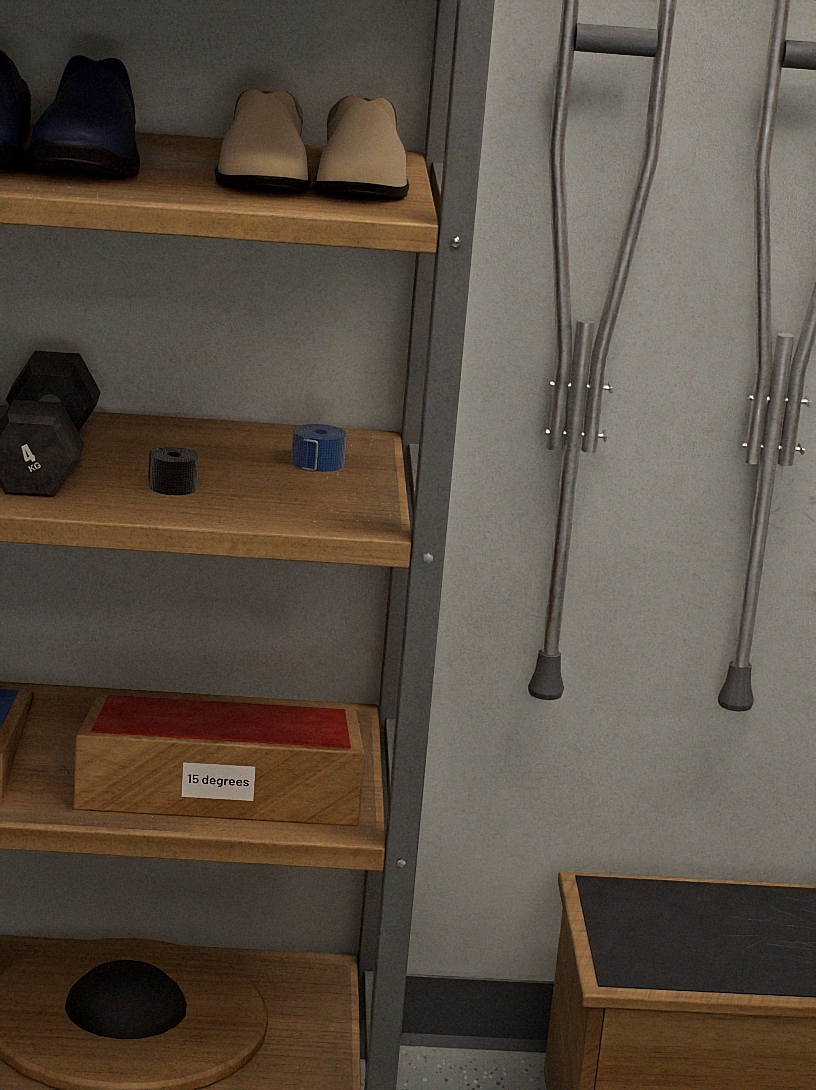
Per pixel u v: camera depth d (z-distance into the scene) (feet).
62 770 9.009
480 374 9.447
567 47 8.824
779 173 9.207
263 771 8.673
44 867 10.132
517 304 9.354
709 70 9.063
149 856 8.602
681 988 9.121
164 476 8.470
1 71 8.247
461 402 9.484
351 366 9.420
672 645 9.869
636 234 9.081
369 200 8.135
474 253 9.279
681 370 9.466
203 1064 9.199
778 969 9.318
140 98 9.034
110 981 9.451
